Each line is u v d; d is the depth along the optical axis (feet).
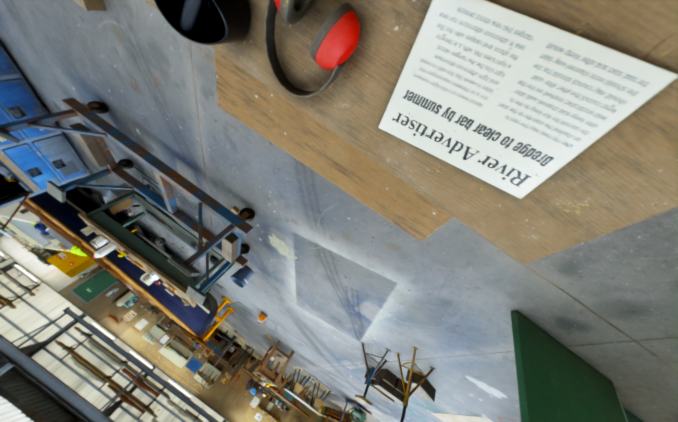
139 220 15.658
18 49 8.177
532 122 1.049
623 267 3.436
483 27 0.935
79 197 17.007
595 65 0.862
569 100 0.950
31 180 11.440
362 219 5.408
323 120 1.573
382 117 1.375
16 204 19.946
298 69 1.431
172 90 5.691
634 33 0.795
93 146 7.964
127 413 28.727
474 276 4.900
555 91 0.953
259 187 6.558
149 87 6.043
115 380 30.247
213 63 4.600
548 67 0.920
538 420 3.620
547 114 1.008
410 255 5.412
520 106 1.034
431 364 8.530
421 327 7.215
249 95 2.869
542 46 0.893
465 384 8.257
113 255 13.228
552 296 4.316
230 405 32.524
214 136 6.057
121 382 30.342
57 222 12.841
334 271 7.566
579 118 0.970
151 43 5.040
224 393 33.000
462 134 1.211
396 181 2.656
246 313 18.413
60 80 8.161
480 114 1.121
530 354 4.347
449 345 7.108
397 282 6.321
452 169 1.374
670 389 4.384
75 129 6.790
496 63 0.983
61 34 6.396
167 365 32.402
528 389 3.874
